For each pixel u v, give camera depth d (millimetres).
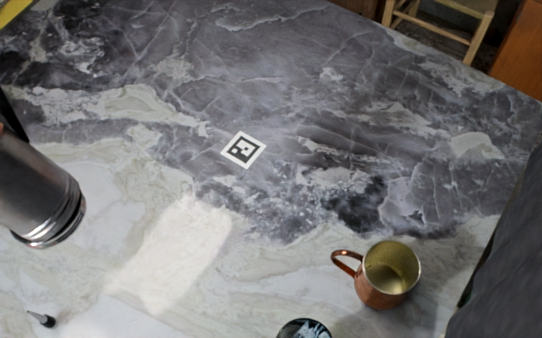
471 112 913
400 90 933
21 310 750
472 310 635
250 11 1025
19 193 408
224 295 763
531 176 797
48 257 788
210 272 778
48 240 457
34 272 777
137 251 793
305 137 885
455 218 819
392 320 747
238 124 897
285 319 748
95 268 780
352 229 809
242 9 1028
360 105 916
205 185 843
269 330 740
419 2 2120
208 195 835
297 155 869
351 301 759
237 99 921
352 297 762
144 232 807
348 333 739
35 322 742
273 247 796
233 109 911
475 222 816
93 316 747
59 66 964
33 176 416
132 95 928
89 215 820
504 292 532
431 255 791
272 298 761
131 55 973
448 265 784
